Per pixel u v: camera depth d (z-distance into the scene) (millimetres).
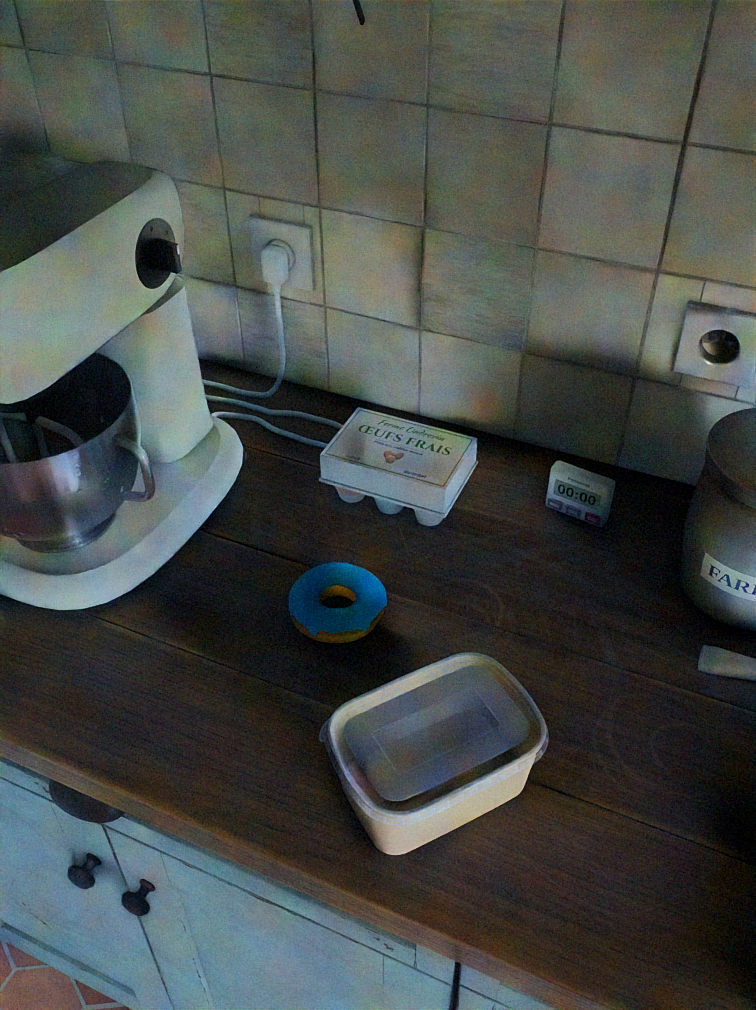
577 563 1007
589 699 873
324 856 757
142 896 1025
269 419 1209
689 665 902
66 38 1084
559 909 723
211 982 1193
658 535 1040
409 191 1019
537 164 941
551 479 1046
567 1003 693
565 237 976
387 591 980
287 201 1095
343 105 990
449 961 831
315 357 1223
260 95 1024
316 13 941
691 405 1035
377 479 1025
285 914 926
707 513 887
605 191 929
